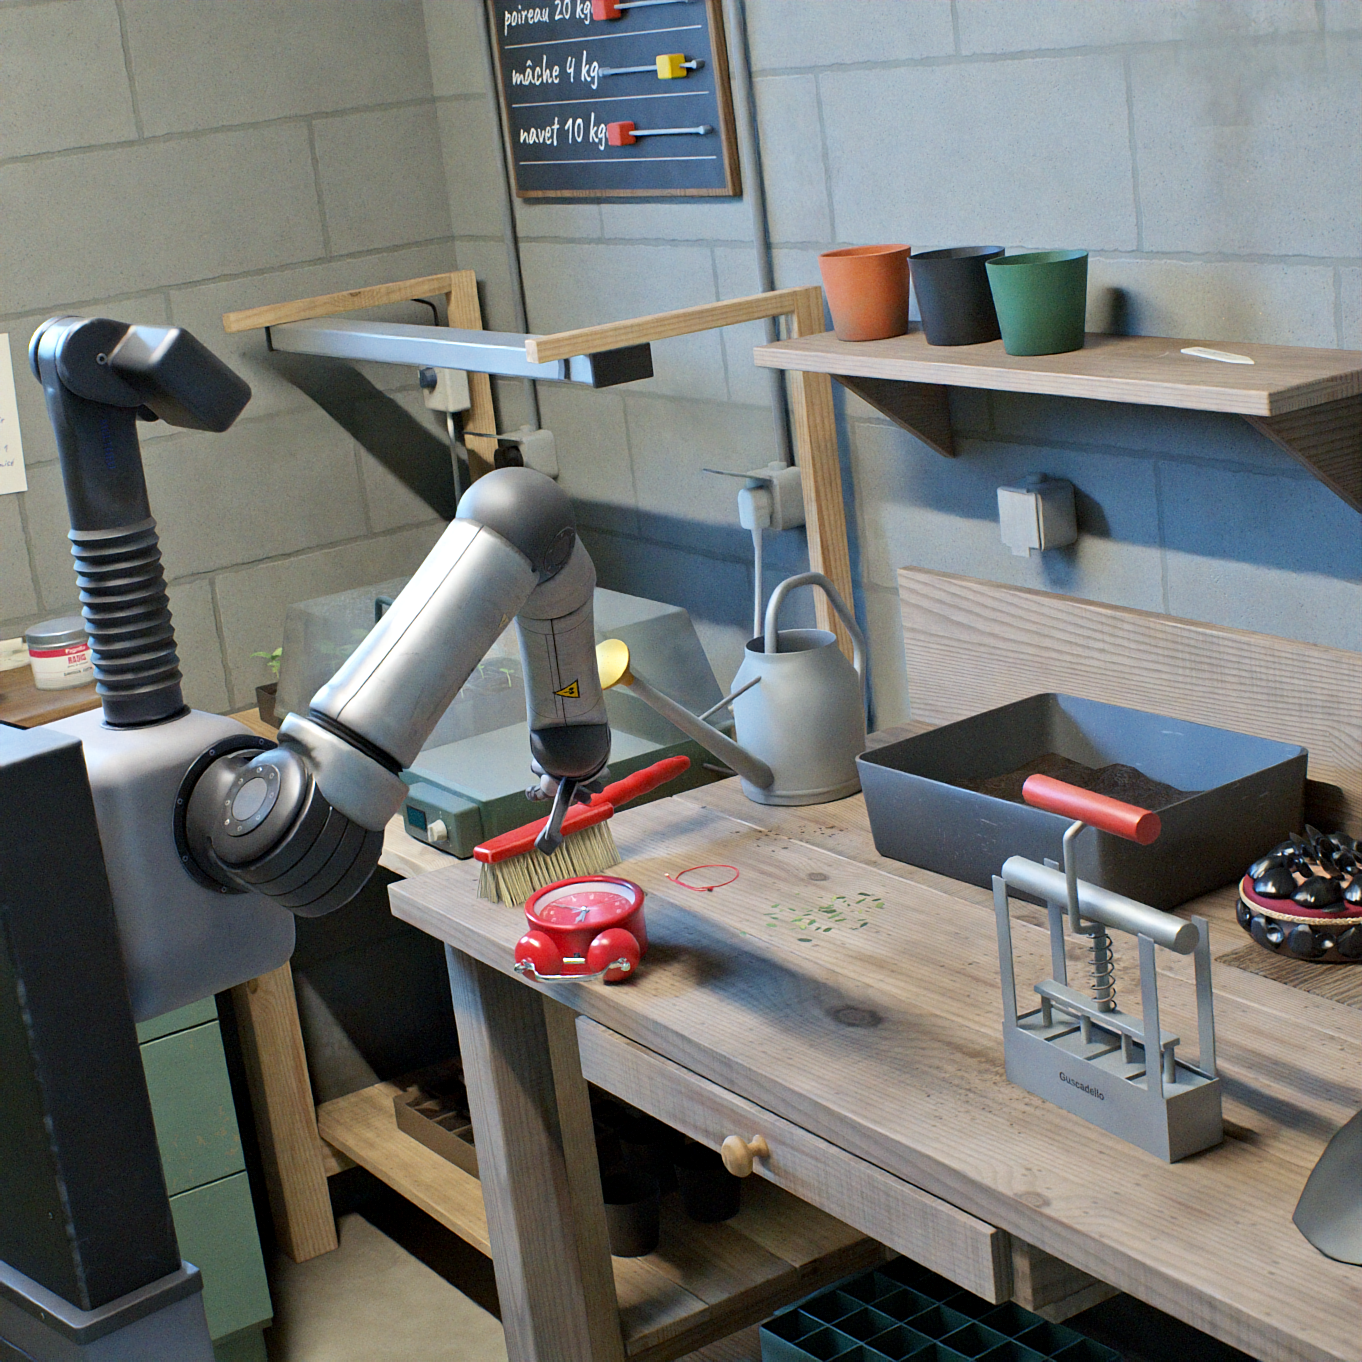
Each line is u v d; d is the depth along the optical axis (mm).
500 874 2423
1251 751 2342
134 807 1799
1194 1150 1756
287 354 3473
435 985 3762
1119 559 2545
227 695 3505
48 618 3345
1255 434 2340
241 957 1884
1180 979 2063
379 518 3590
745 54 2866
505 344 2850
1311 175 2203
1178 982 2053
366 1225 3682
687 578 3266
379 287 3435
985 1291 1777
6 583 3305
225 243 3398
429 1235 3628
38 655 2992
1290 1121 1785
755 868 2450
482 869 2443
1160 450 2455
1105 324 2479
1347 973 2020
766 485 2973
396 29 3485
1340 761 2309
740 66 2866
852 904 2322
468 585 1818
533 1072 2547
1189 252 2355
